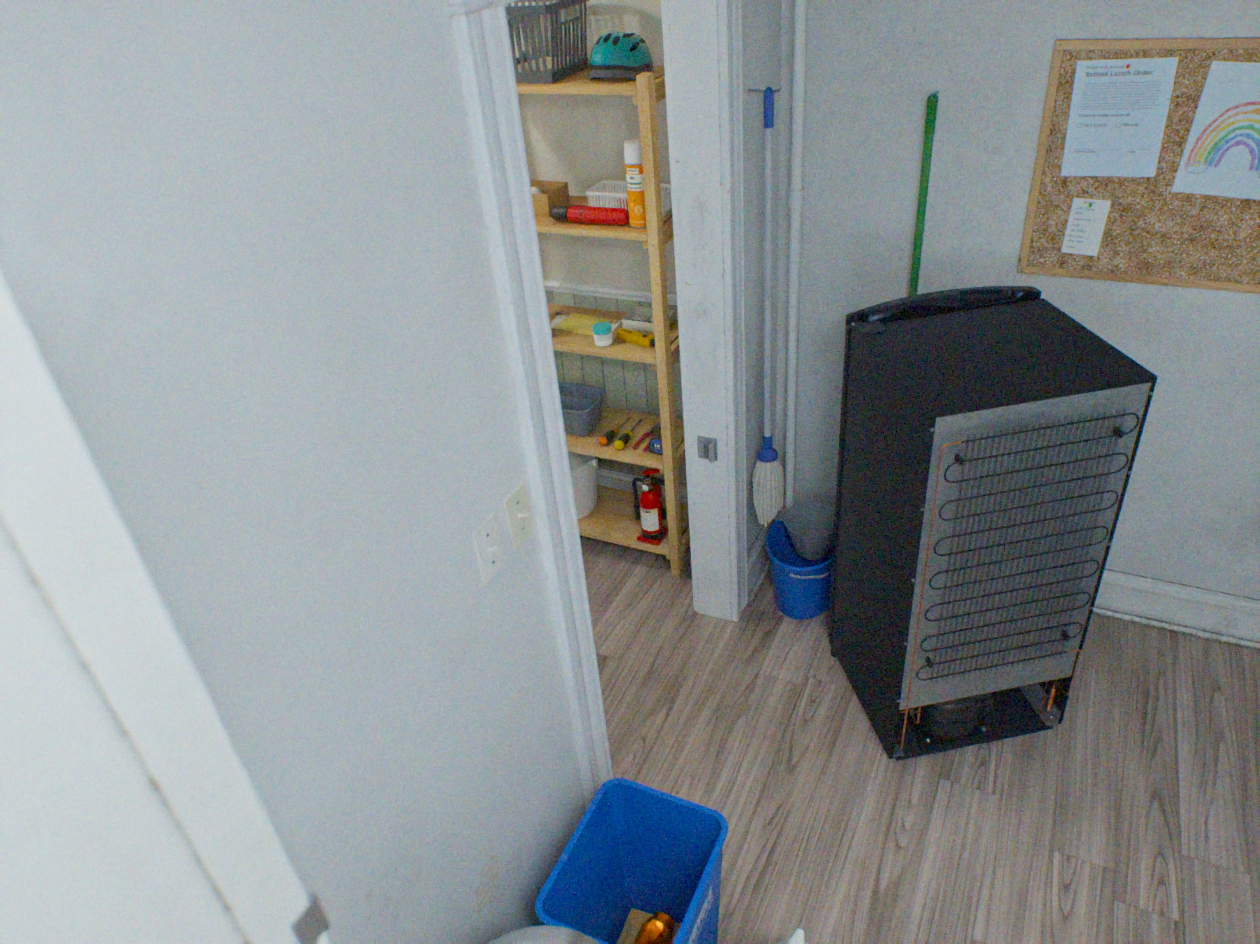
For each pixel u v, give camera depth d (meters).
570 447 3.176
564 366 3.448
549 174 3.026
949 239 2.575
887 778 2.525
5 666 0.481
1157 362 2.510
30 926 0.522
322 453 1.153
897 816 2.423
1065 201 2.381
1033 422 1.956
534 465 1.626
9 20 0.737
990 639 2.281
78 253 0.822
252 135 0.971
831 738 2.653
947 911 2.198
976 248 2.556
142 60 0.845
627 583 3.302
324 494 1.170
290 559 1.135
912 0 2.296
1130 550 2.847
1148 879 2.224
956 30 2.290
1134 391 1.959
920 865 2.302
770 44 2.412
